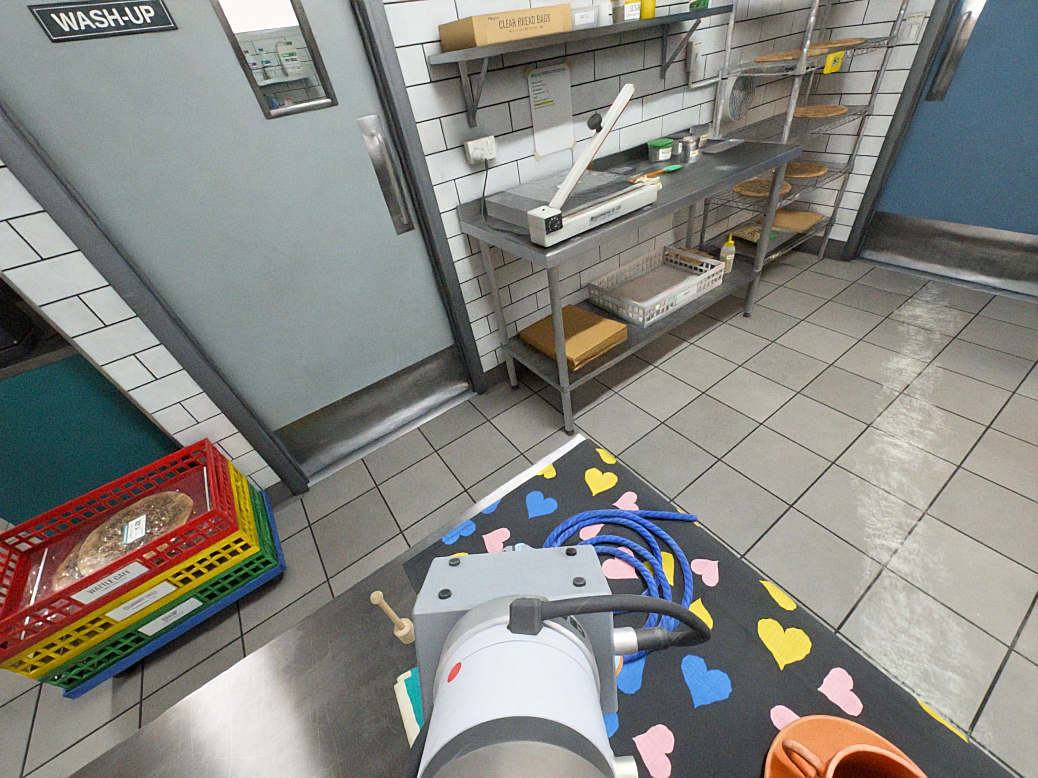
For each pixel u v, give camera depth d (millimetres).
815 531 1430
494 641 152
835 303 2450
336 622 517
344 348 1742
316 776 406
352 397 1869
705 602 477
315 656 490
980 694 1056
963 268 2411
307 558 1610
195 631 1447
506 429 2007
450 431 2047
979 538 1342
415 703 434
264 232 1391
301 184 1389
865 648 1160
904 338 2133
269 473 1726
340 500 1807
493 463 1854
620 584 506
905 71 2174
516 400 2160
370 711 441
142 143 1134
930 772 352
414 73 1368
